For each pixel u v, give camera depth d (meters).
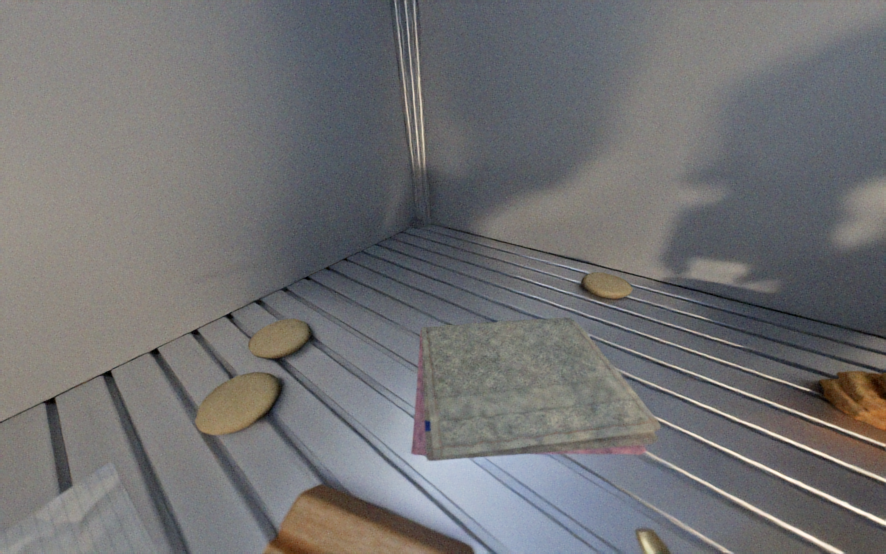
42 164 0.183
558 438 0.205
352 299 0.388
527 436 0.206
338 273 0.463
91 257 0.227
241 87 0.243
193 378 0.276
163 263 0.271
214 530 0.176
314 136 0.321
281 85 0.266
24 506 0.188
